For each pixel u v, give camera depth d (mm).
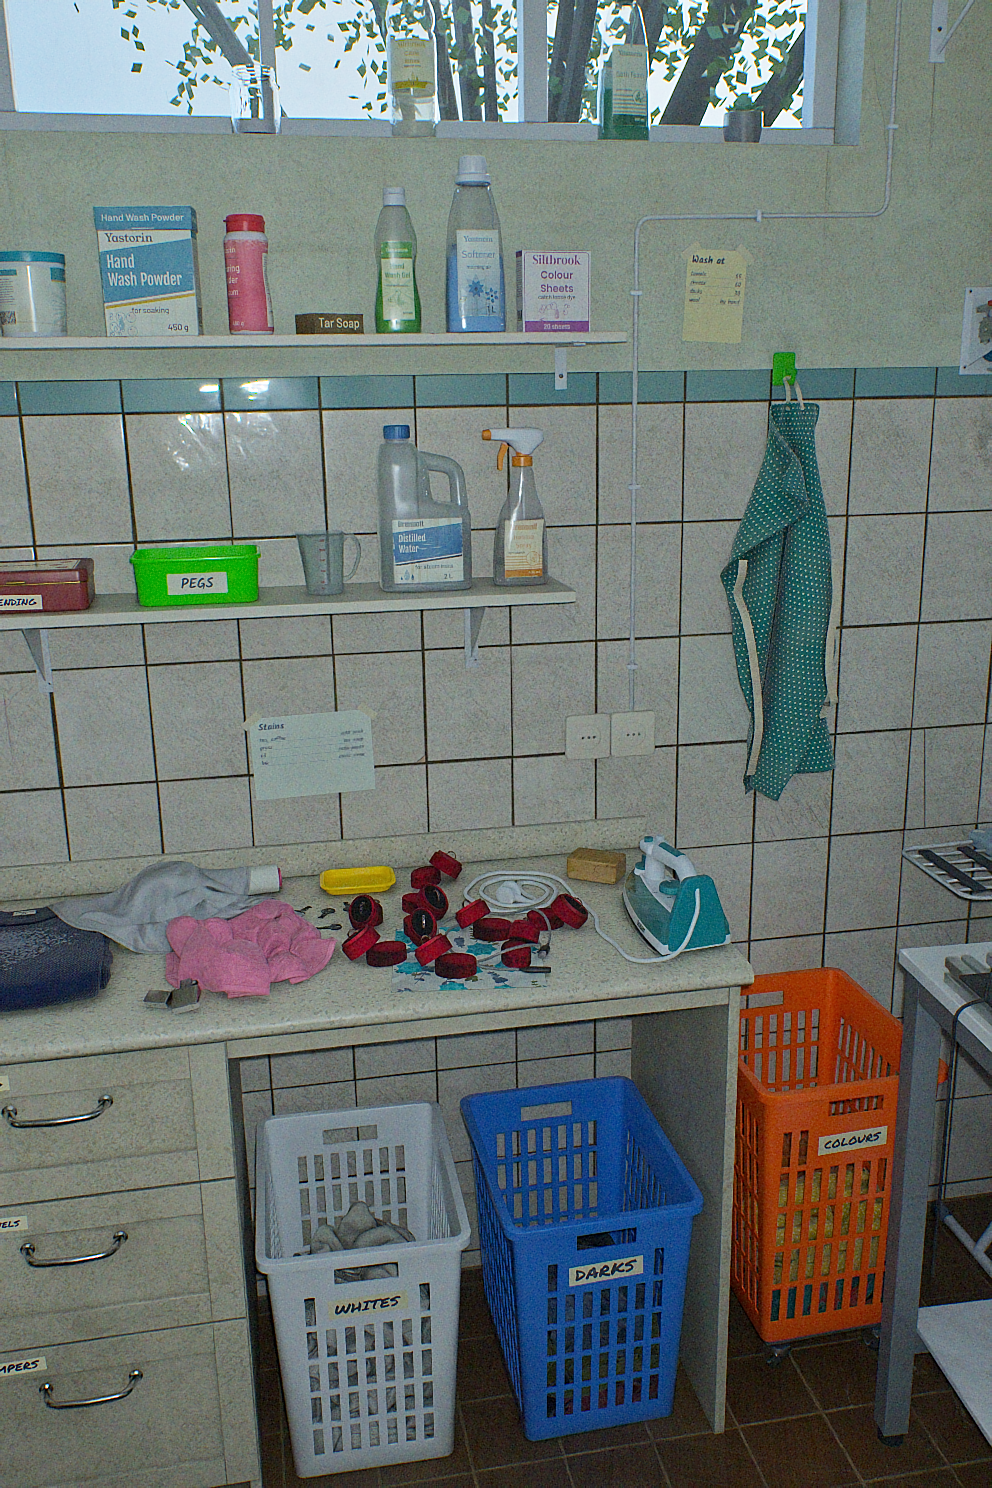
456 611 2293
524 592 2111
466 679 2330
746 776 2465
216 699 2252
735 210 2205
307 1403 2105
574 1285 2132
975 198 2280
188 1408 2000
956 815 2599
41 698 2194
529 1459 2186
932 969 1935
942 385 2358
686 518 2331
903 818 2578
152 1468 2012
